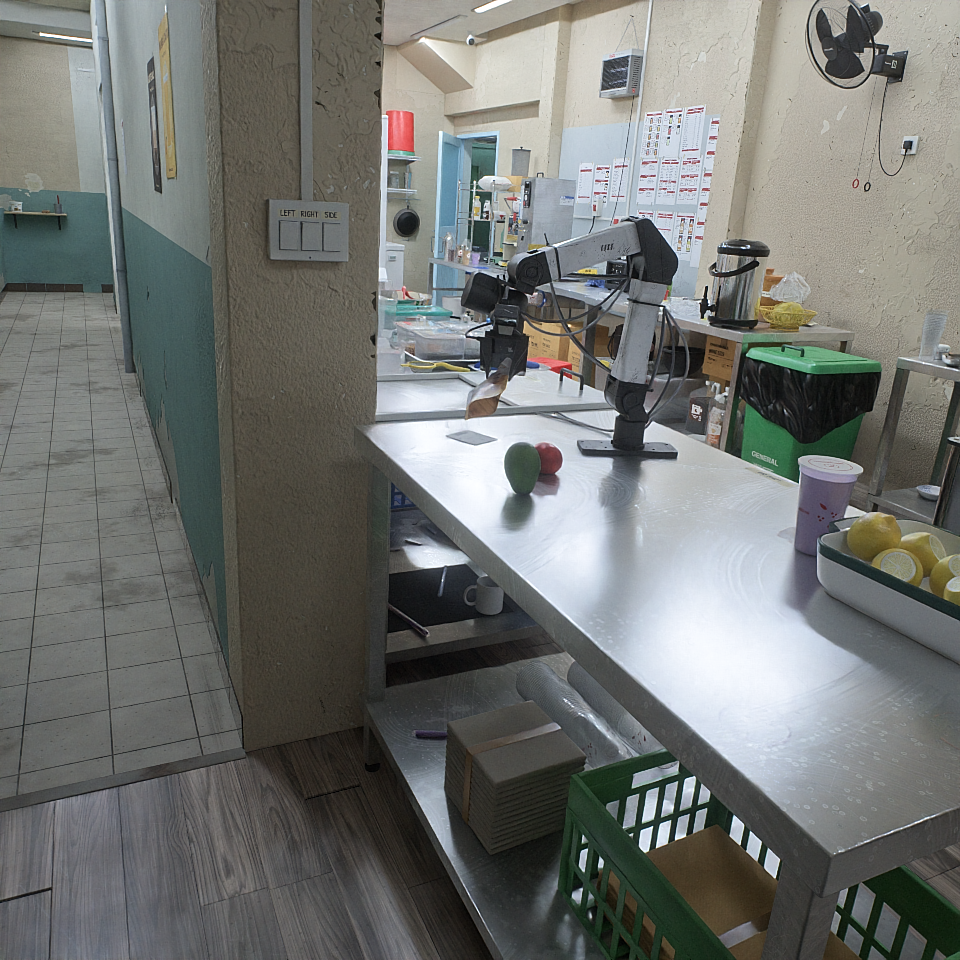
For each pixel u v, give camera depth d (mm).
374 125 1679
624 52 5856
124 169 4724
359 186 1705
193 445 2536
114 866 1665
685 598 1053
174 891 1616
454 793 1607
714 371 4516
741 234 5124
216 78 1556
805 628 995
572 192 6426
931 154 3944
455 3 6381
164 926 1539
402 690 1971
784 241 4815
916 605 963
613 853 1253
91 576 2866
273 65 1565
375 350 1834
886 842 669
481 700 1952
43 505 3451
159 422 3905
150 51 2717
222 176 1593
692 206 5504
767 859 1523
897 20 4043
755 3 4706
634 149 6004
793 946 721
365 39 1620
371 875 1684
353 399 1849
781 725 801
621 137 6152
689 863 1400
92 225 9656
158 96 2602
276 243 1641
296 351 1759
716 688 857
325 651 2028
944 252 3926
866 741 785
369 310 1799
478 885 1423
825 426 3733
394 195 8808
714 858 1415
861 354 4399
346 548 1961
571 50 6669
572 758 1517
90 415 4794
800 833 667
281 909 1591
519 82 7237
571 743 1559
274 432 1795
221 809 1835
